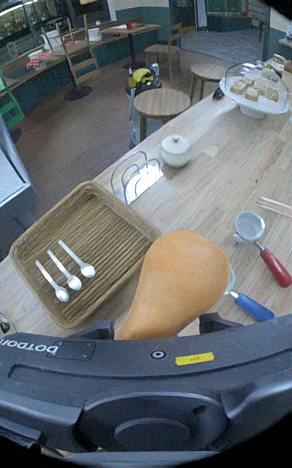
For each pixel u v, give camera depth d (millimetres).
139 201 603
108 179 657
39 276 521
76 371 90
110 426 60
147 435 56
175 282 141
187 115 779
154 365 93
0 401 58
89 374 88
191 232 165
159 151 691
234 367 81
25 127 2574
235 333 108
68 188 1886
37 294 454
